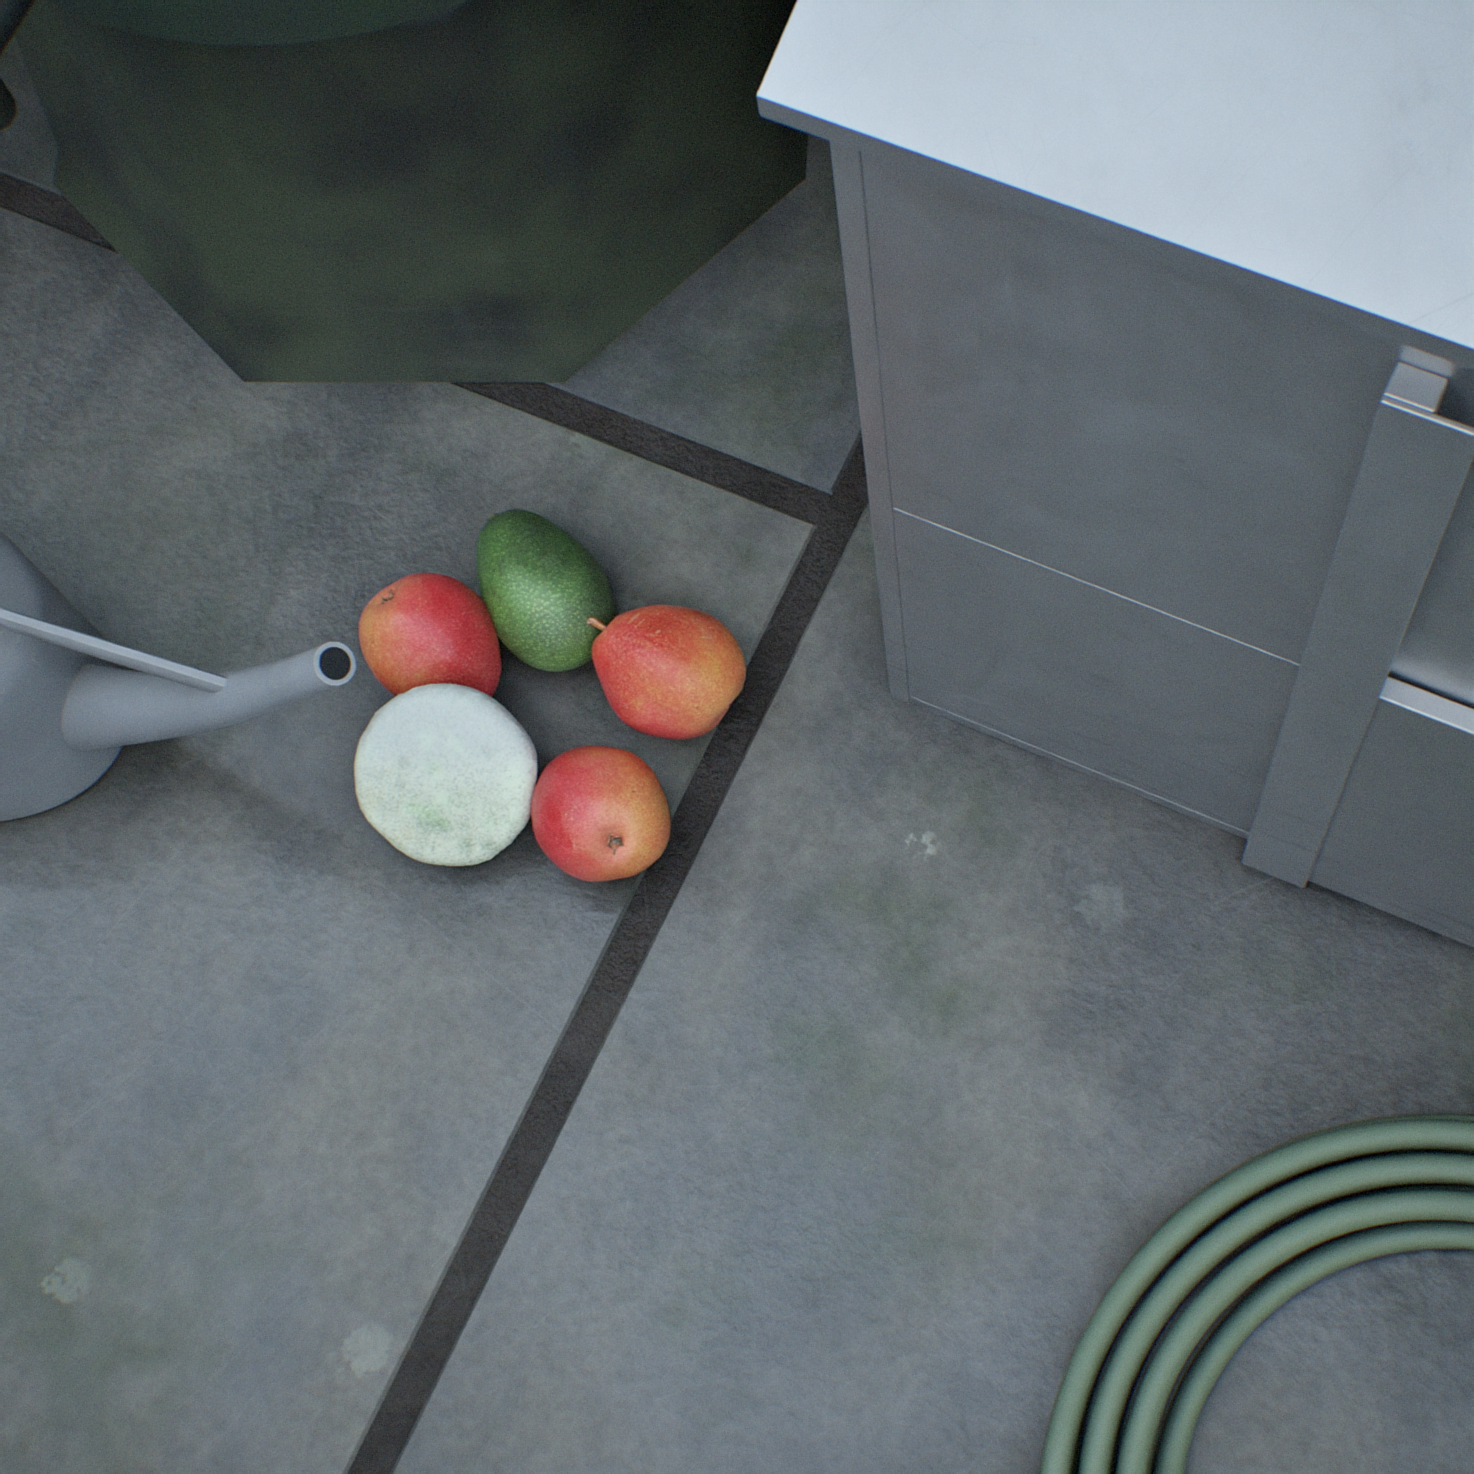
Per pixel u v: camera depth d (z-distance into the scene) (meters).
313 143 1.362
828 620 1.469
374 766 1.406
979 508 1.159
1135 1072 1.367
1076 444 1.057
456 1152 1.386
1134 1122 1.358
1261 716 1.233
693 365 1.531
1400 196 0.811
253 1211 1.386
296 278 1.473
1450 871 1.271
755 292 1.543
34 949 1.447
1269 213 0.818
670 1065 1.391
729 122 1.492
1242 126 0.823
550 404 1.533
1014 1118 1.364
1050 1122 1.362
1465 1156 1.310
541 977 1.414
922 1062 1.379
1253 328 0.911
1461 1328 1.308
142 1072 1.417
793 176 1.559
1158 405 0.995
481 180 1.382
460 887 1.436
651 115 1.437
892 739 1.441
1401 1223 1.316
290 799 1.463
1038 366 1.010
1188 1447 1.289
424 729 1.397
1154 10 0.833
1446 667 1.093
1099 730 1.350
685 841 1.435
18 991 1.440
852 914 1.410
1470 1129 1.312
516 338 1.514
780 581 1.479
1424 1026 1.361
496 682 1.446
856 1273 1.345
